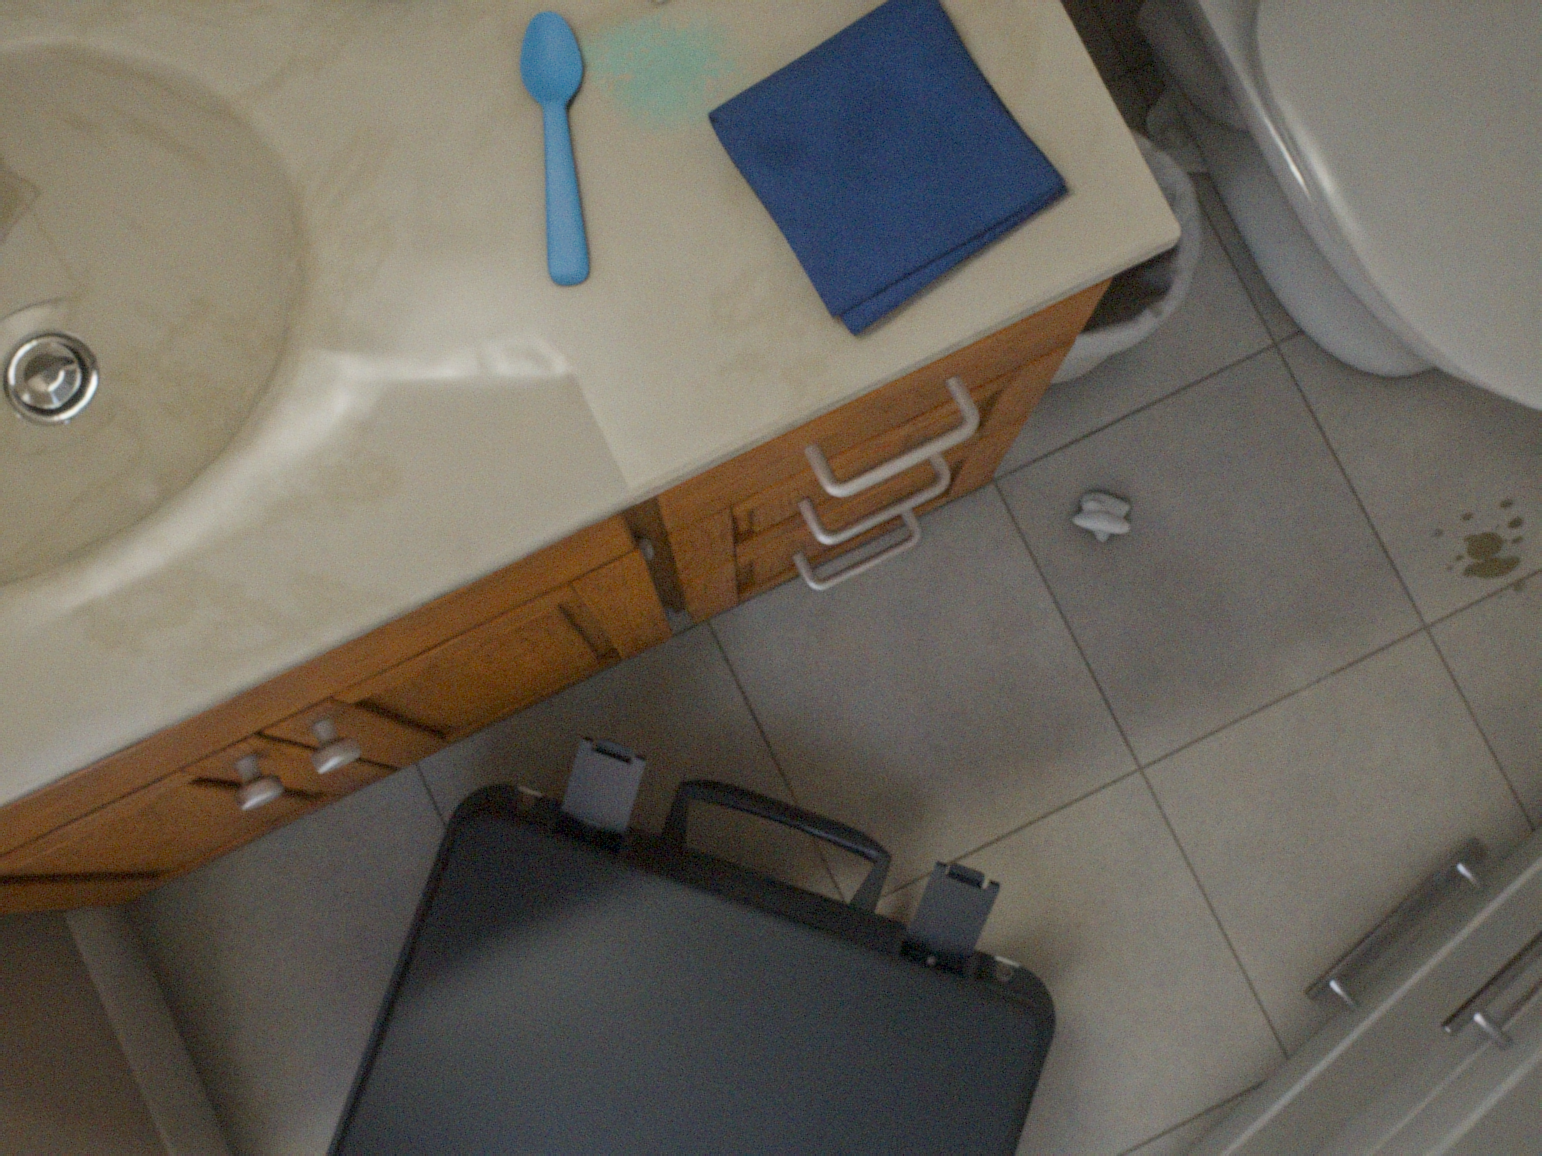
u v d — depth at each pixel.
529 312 1.154
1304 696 1.960
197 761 1.311
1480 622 1.970
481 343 1.151
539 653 1.559
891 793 1.948
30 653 1.128
